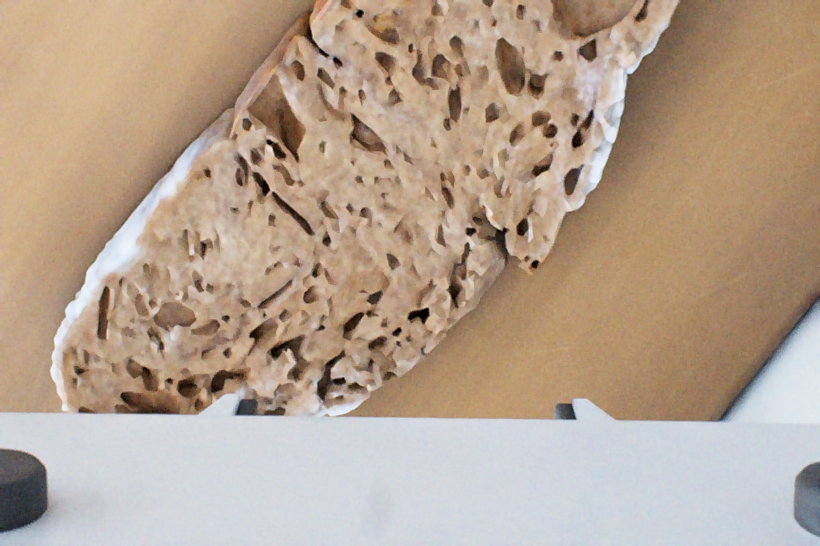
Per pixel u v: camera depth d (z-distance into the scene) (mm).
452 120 372
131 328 392
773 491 88
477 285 385
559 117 370
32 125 388
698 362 411
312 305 391
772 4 378
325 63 368
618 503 86
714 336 409
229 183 379
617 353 410
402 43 367
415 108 371
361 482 89
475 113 371
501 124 372
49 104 386
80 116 387
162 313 393
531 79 370
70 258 401
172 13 378
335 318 393
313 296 391
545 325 408
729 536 82
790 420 398
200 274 388
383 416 417
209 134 382
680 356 411
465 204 379
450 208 380
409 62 368
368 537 82
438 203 380
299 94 371
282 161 377
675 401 415
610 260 401
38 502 83
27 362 411
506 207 379
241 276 387
